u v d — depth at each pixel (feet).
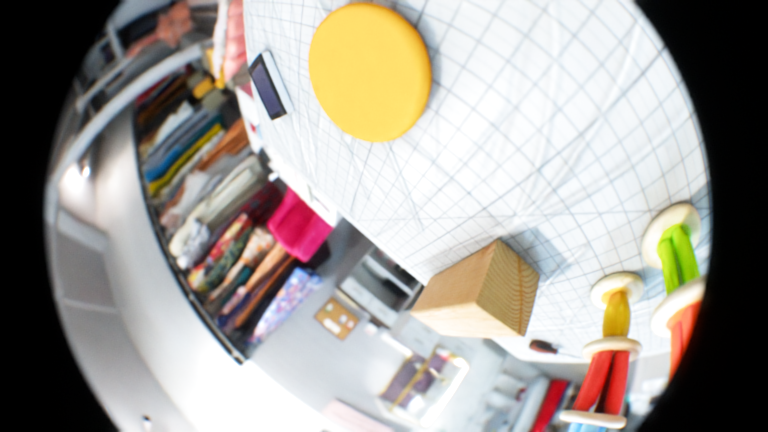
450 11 0.278
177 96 7.406
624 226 0.270
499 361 7.826
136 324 3.614
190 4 3.746
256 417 4.270
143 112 6.283
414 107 0.475
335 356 6.523
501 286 0.579
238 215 6.167
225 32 1.048
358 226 1.456
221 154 6.798
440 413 6.088
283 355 5.976
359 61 0.452
